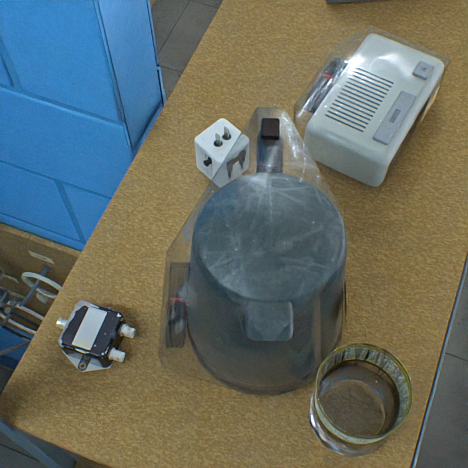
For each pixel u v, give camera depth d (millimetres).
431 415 2333
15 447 2299
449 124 870
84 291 766
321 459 678
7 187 1098
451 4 970
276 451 682
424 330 740
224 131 790
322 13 964
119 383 716
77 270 778
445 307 752
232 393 710
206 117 880
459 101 887
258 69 917
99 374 721
